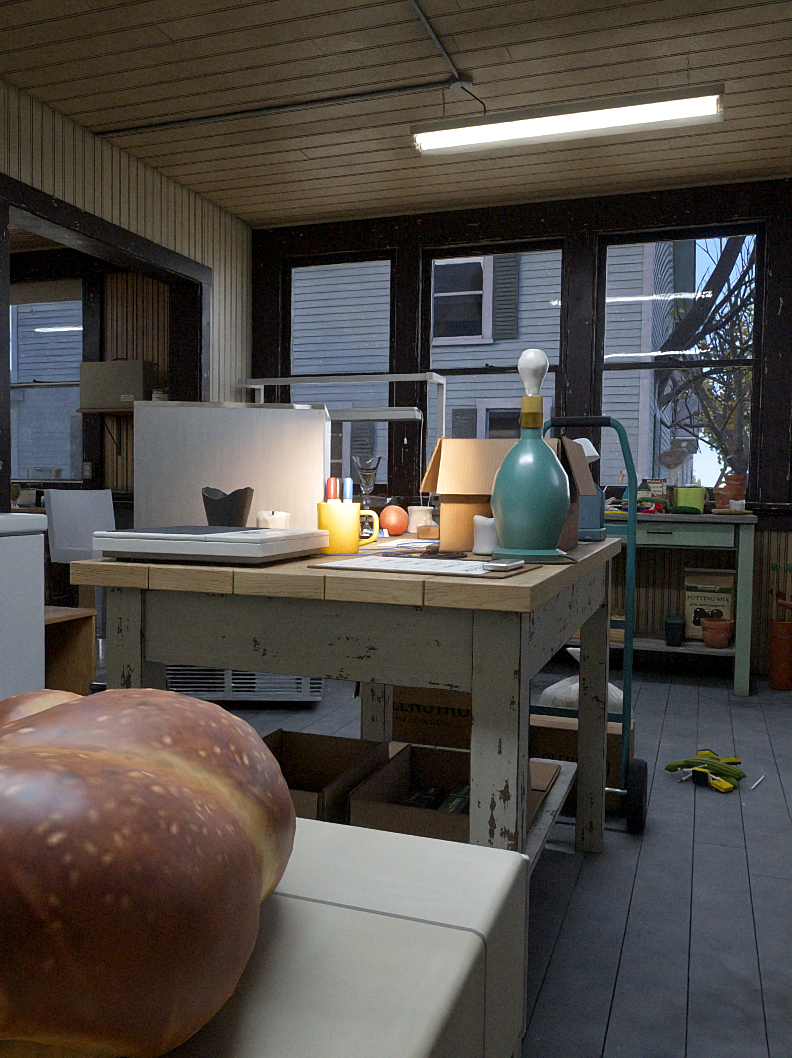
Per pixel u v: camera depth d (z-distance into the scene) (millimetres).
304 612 1317
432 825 1405
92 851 86
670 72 3450
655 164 4415
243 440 3627
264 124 3998
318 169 4555
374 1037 103
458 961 120
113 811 91
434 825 1404
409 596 1209
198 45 3289
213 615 1370
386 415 4939
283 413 3629
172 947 87
